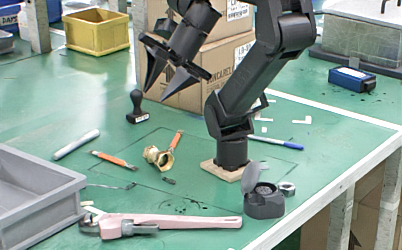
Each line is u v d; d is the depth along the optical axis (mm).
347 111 1758
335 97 1834
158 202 1313
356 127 1678
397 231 2341
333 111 1752
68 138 1514
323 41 2077
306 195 1378
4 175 1311
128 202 1305
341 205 1659
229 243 1214
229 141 1393
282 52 1178
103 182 1362
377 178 2522
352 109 1772
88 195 1316
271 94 1819
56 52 1972
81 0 2362
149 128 1588
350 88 1882
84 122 1589
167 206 1304
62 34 2106
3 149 1281
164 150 1499
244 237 1233
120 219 1209
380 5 2096
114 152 1474
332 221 1692
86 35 1948
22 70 1836
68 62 1911
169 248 1187
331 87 1894
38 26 1917
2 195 1278
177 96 1675
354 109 1773
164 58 1350
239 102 1318
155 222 1222
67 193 1188
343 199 1649
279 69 1254
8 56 1914
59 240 1183
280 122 1670
